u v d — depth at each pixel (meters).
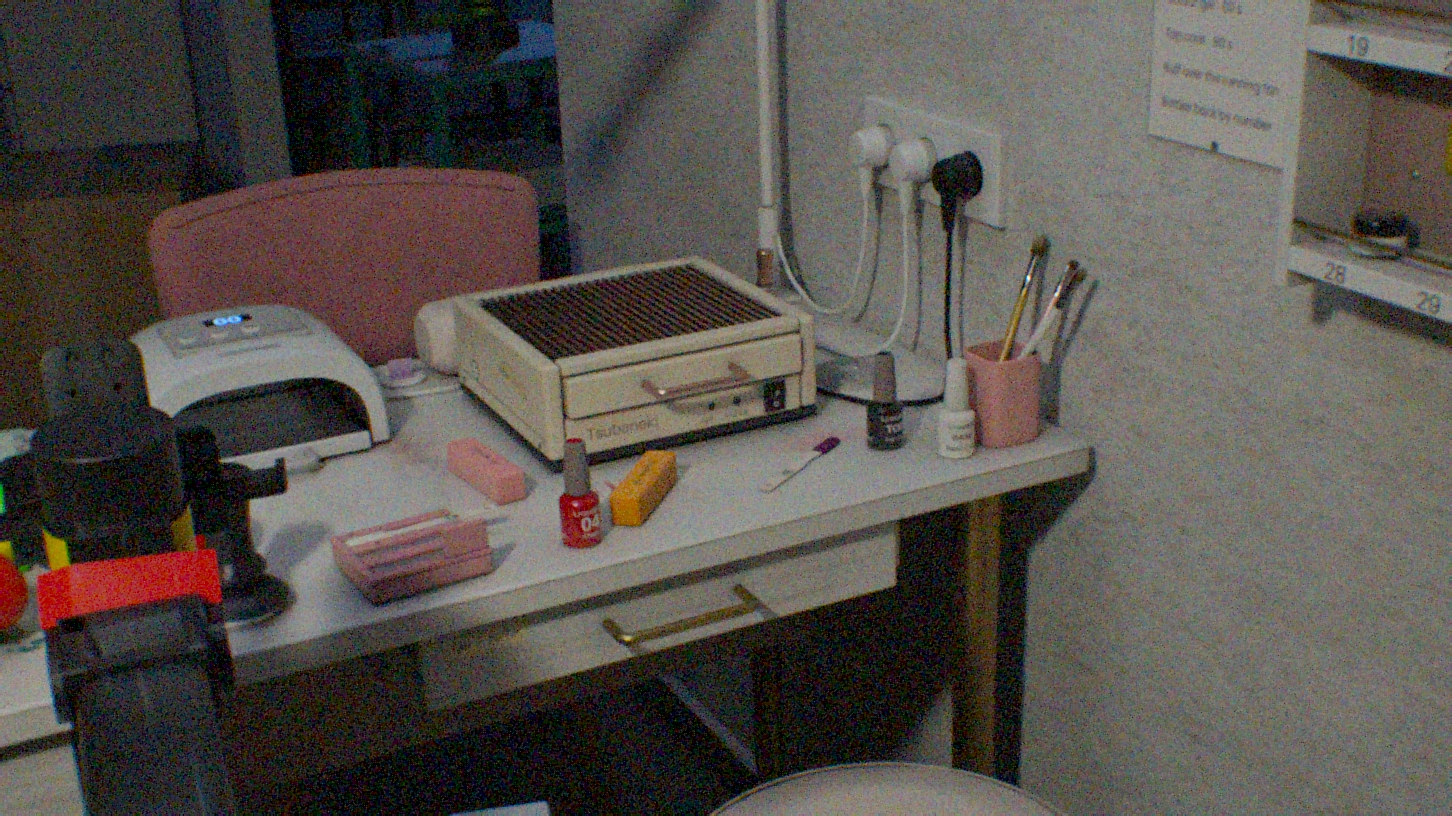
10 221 3.406
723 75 1.968
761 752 2.000
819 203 1.828
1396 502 1.188
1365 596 1.231
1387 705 1.233
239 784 1.693
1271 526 1.304
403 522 1.303
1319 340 1.222
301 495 1.411
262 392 1.603
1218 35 1.246
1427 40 1.007
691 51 2.030
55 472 0.770
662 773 2.401
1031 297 1.521
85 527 0.779
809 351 1.505
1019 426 1.452
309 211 2.174
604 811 2.142
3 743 1.112
